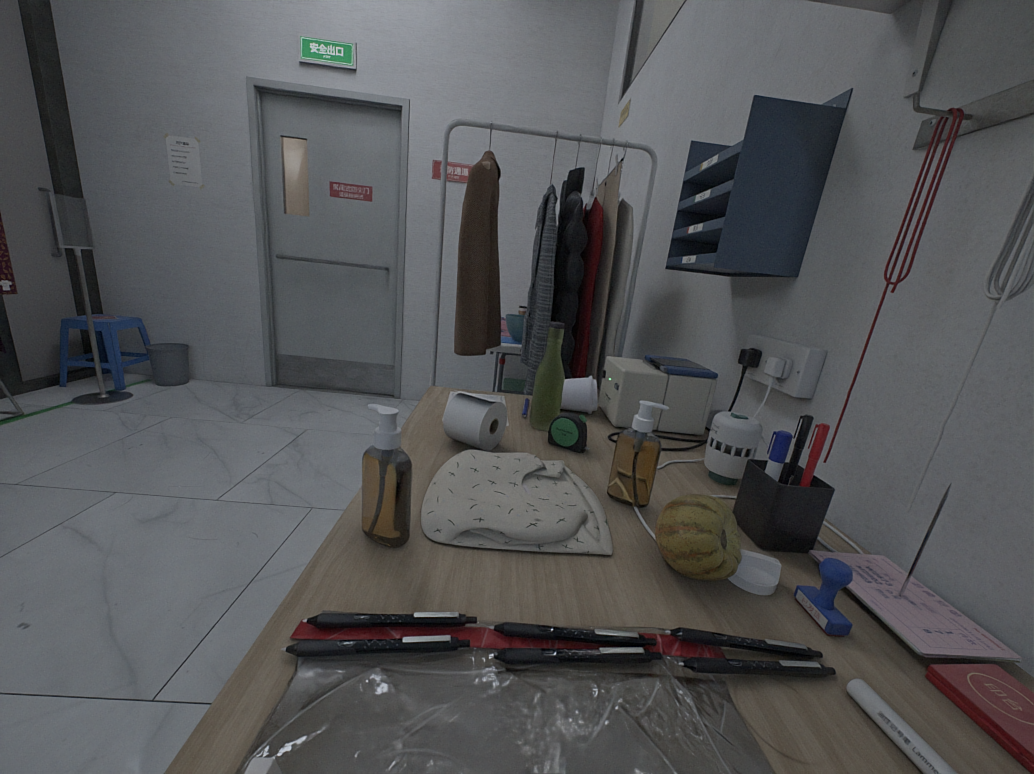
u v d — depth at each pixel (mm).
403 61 2570
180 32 2494
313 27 2507
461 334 1165
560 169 2770
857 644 382
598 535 494
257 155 2683
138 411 2431
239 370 3090
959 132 490
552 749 268
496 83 2619
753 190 699
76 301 2791
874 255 593
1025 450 405
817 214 712
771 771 270
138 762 821
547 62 2595
